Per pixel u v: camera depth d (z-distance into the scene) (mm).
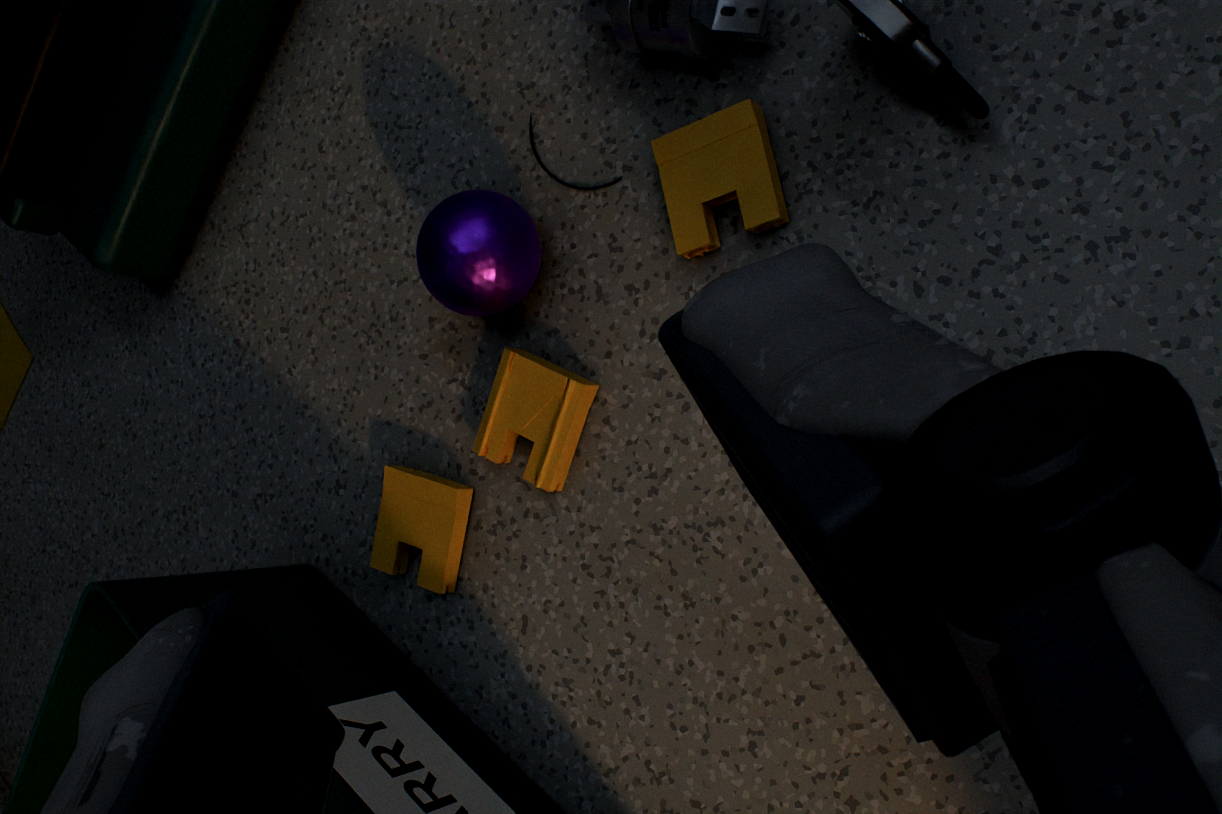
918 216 311
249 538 458
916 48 274
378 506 419
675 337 74
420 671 403
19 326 569
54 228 468
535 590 377
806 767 320
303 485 442
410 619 407
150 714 67
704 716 340
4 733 561
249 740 72
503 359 378
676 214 344
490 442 381
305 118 453
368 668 386
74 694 375
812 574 55
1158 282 275
